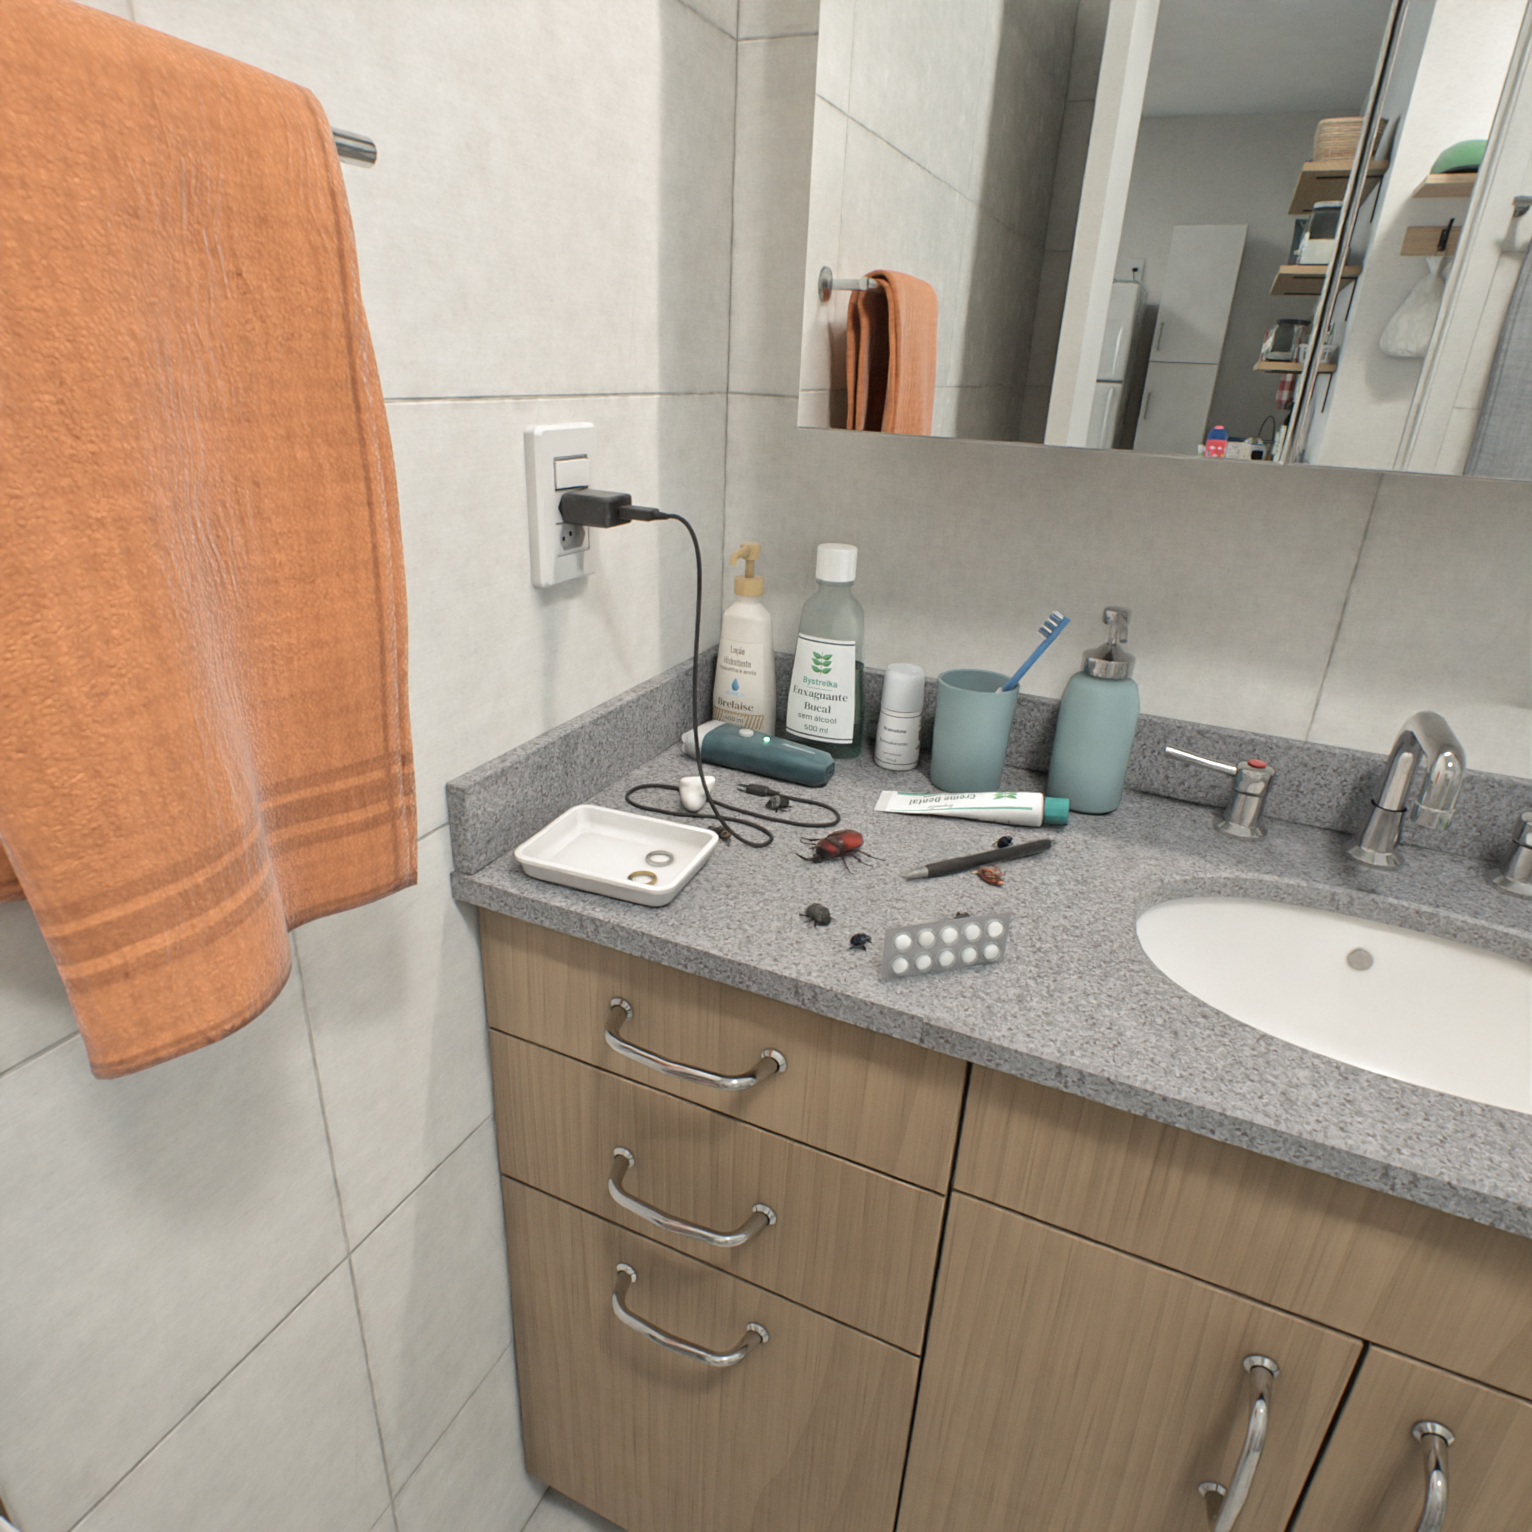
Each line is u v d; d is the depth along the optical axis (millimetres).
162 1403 590
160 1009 409
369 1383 776
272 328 423
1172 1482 669
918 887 748
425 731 683
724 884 739
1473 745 822
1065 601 922
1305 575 831
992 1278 674
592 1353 916
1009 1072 587
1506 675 795
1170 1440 657
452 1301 863
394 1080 729
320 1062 654
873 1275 722
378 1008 696
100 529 361
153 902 399
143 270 367
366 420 463
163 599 386
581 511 742
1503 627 785
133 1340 561
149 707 386
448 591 676
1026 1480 729
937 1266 713
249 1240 628
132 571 373
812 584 1025
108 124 348
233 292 406
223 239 398
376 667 508
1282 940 811
